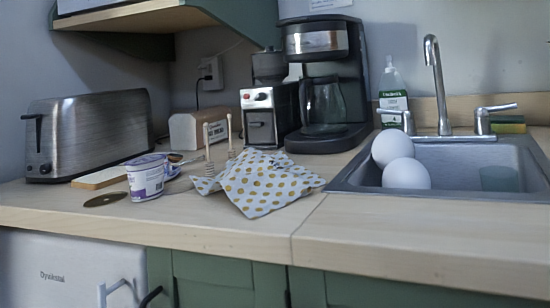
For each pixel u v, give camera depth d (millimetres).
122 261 587
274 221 480
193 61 1287
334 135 824
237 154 871
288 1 1149
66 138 772
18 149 861
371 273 397
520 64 898
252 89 910
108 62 1105
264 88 895
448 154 760
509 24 910
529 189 667
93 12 877
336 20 851
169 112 1305
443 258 370
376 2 1041
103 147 834
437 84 810
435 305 395
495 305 373
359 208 495
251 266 485
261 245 451
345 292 434
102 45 1093
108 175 748
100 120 837
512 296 368
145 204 592
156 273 546
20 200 678
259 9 1050
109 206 599
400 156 701
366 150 781
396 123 921
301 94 791
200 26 1171
